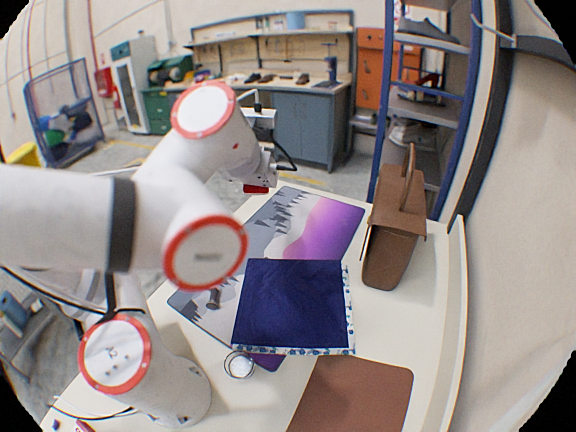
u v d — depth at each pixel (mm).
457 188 786
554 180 199
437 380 333
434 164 1128
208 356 426
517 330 207
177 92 2989
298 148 2637
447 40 749
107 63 4337
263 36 2639
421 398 322
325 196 835
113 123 5432
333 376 385
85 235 135
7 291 882
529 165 282
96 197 145
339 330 461
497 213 399
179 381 289
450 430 224
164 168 254
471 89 658
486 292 355
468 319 390
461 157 798
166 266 180
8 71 2540
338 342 440
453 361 312
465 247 505
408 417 298
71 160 3714
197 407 315
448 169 870
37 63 3350
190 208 192
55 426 194
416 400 322
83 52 4125
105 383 195
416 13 1765
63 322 1236
